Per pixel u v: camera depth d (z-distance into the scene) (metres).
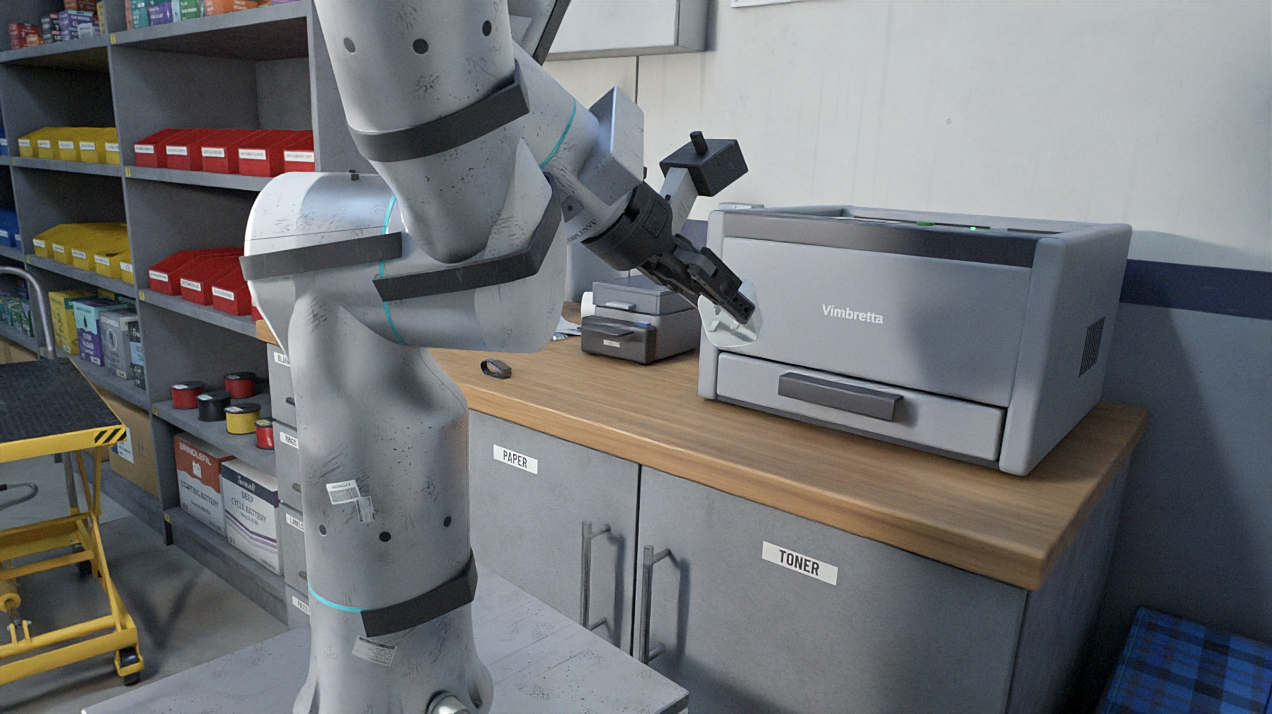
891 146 1.298
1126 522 1.178
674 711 0.693
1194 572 1.134
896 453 0.914
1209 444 1.097
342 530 0.574
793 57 1.377
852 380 0.936
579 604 1.073
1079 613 1.023
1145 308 1.117
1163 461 1.135
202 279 2.225
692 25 1.435
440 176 0.474
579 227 0.650
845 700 0.839
